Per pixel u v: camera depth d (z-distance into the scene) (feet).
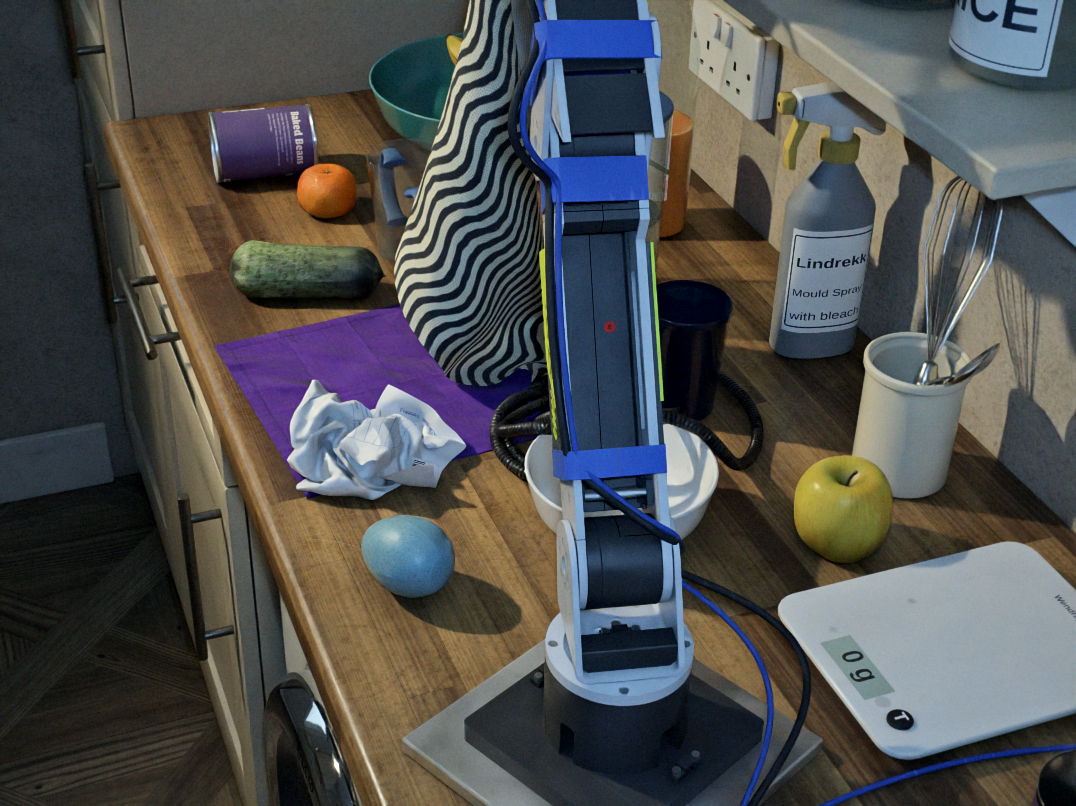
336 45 6.376
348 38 6.378
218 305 5.080
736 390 4.687
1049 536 4.203
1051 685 3.658
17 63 7.808
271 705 5.071
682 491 4.219
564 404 3.189
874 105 3.400
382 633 3.835
